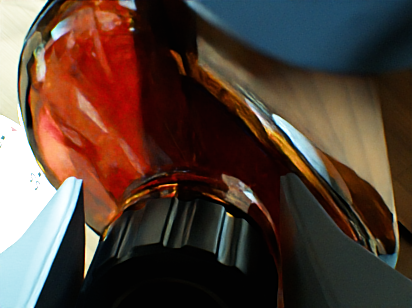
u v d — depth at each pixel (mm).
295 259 173
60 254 166
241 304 166
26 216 348
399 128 380
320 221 171
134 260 166
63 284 168
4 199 341
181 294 167
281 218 192
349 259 157
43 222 172
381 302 144
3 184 343
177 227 171
